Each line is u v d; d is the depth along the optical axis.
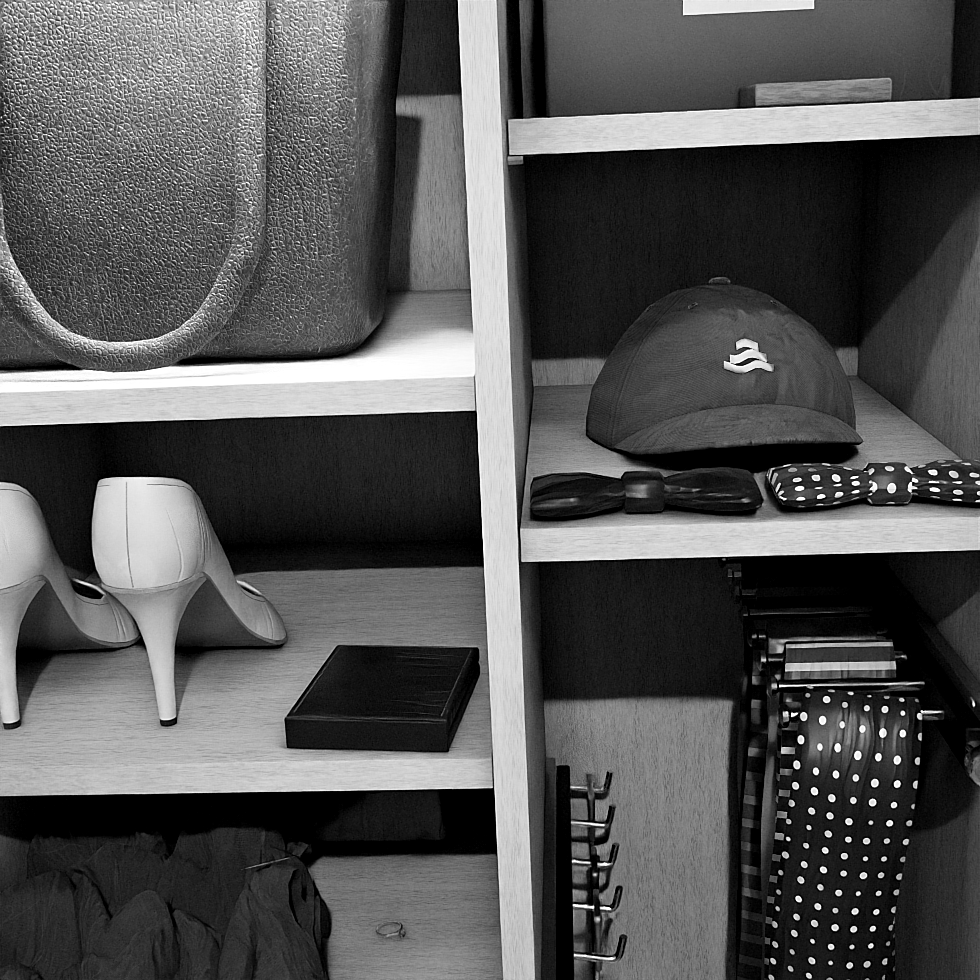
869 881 0.777
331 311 0.727
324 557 1.096
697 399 0.801
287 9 0.695
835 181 1.041
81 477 1.069
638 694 1.158
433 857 1.032
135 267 0.726
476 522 1.126
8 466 0.930
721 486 0.690
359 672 0.799
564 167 1.048
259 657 0.885
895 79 0.727
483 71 0.627
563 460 0.835
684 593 1.133
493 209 0.643
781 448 0.841
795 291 1.064
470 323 0.868
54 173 0.716
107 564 0.734
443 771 0.728
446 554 1.089
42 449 0.991
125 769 0.737
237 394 0.680
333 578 1.041
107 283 0.729
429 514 1.126
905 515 0.685
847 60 0.725
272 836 0.892
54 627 0.851
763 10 0.721
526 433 0.884
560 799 1.095
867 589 0.969
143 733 0.776
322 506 1.129
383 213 0.765
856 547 0.685
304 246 0.718
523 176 0.995
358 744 0.738
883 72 0.726
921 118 0.678
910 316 0.908
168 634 0.767
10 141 0.714
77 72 0.706
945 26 0.718
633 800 1.184
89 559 1.082
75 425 1.060
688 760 1.172
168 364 0.702
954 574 0.822
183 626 0.849
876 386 1.013
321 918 0.884
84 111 0.709
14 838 0.922
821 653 0.859
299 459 1.119
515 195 0.803
